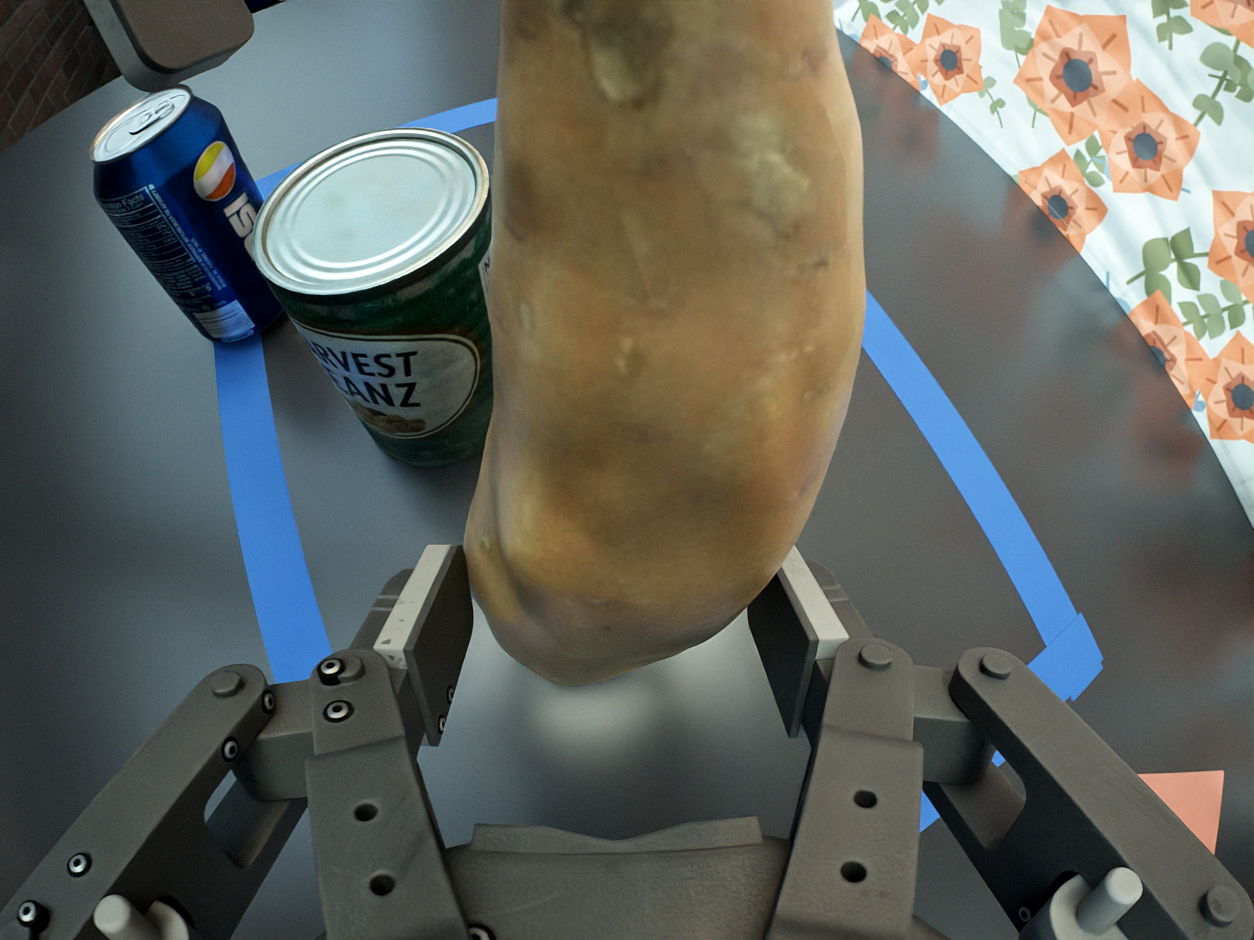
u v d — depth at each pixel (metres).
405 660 0.083
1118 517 0.243
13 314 0.252
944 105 0.375
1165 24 0.181
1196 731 0.195
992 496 0.242
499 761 0.188
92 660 0.182
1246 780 0.181
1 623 0.179
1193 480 0.257
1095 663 0.211
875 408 0.256
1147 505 0.247
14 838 0.138
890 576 0.224
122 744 0.170
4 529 0.198
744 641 0.211
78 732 0.168
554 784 0.186
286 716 0.071
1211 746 0.191
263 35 0.388
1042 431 0.259
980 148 0.364
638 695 0.201
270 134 0.318
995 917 0.165
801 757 0.194
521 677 0.201
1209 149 0.198
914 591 0.222
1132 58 0.215
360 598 0.207
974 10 0.300
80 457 0.218
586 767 0.189
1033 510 0.241
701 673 0.205
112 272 0.266
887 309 0.281
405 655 0.082
